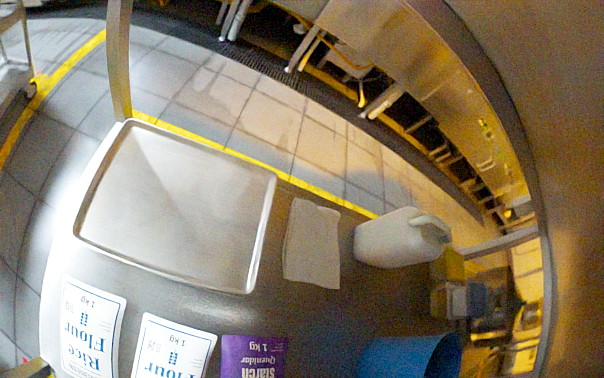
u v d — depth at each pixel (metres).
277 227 0.581
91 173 0.387
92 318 0.261
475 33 0.157
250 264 0.464
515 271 2.519
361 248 0.640
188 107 0.823
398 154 1.507
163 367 0.289
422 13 0.187
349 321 0.576
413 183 1.468
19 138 0.365
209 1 1.208
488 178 1.600
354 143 1.267
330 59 1.272
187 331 0.361
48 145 0.467
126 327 0.324
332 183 1.051
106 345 0.255
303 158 1.020
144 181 0.413
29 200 0.380
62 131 0.513
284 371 0.411
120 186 0.383
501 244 0.723
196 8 1.106
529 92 0.102
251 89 1.030
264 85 1.087
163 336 0.326
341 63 1.276
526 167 0.339
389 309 0.663
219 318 0.428
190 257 0.411
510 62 0.106
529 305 1.622
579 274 0.055
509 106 0.245
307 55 1.246
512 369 1.323
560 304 0.142
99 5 0.709
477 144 1.326
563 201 0.114
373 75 1.920
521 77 0.101
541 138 0.141
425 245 0.501
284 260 0.554
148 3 0.923
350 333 0.562
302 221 0.618
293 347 0.476
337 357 0.515
